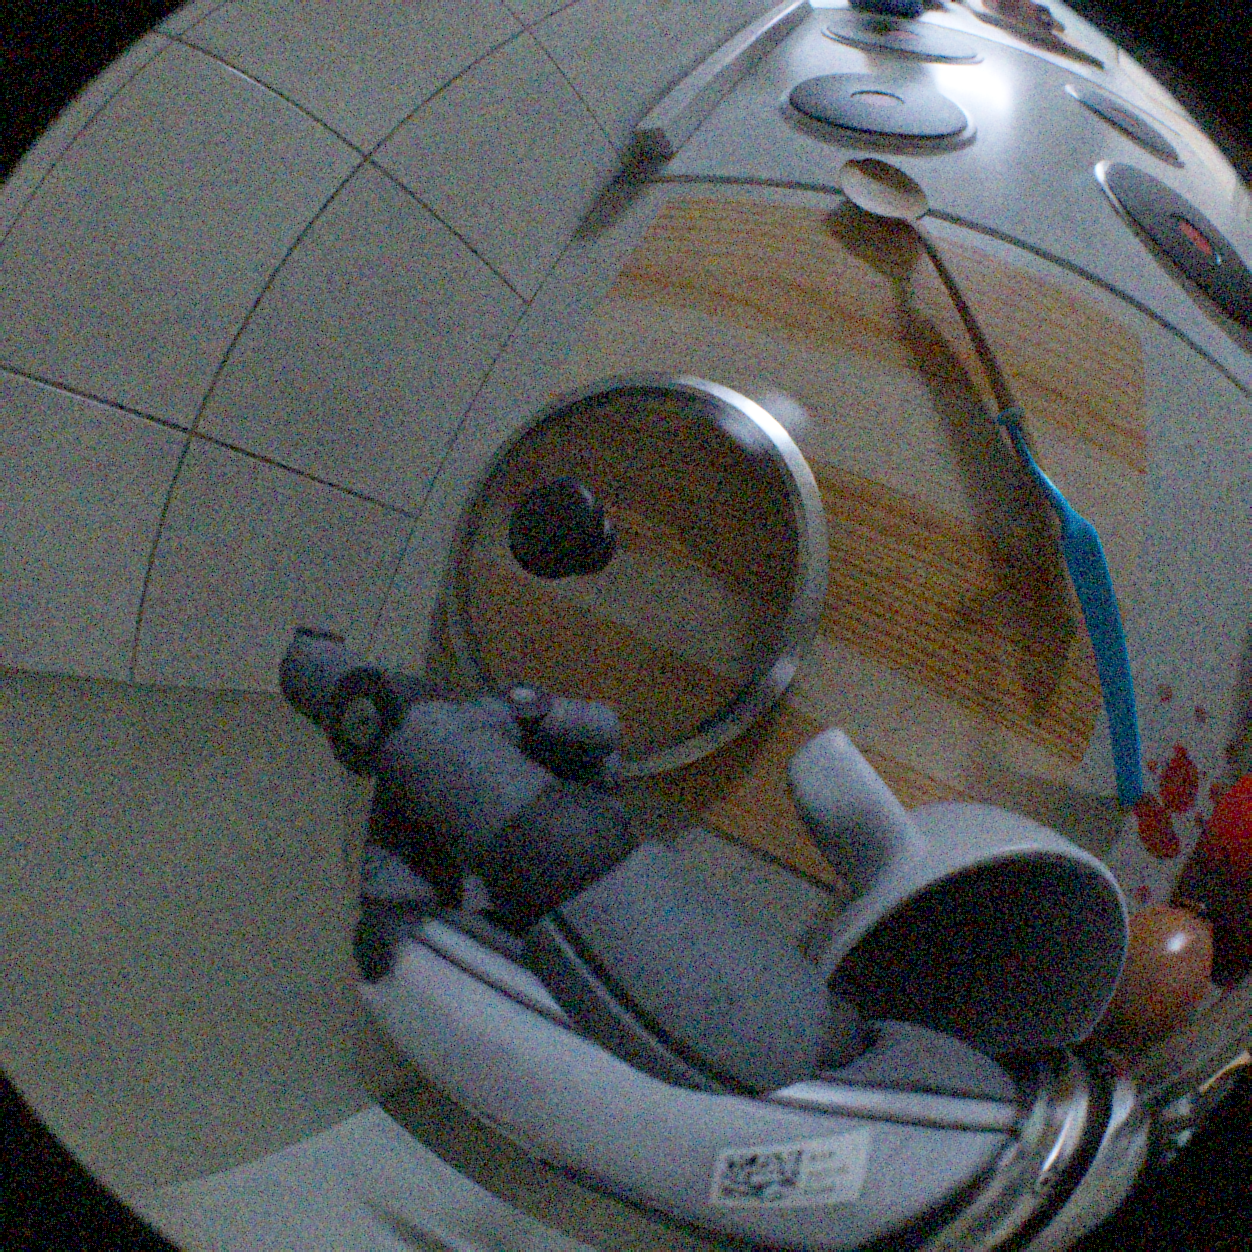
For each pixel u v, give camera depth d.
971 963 0.116
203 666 0.189
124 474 0.122
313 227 0.140
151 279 0.091
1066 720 0.139
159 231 0.080
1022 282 0.152
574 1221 0.406
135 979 0.154
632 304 0.239
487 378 0.275
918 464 0.175
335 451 0.215
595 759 0.096
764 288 0.209
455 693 0.253
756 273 0.212
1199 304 0.086
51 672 0.109
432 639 0.264
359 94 0.104
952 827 0.093
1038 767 0.142
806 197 0.205
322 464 0.212
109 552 0.127
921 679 0.168
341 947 0.361
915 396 0.177
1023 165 0.140
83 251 0.052
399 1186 0.367
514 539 0.177
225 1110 0.220
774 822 0.183
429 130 0.147
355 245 0.163
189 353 0.126
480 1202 0.398
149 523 0.142
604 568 0.195
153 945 0.175
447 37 0.104
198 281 0.111
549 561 0.170
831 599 0.185
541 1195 0.458
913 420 0.177
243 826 0.241
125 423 0.114
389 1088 0.562
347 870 0.342
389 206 0.163
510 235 0.230
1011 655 0.153
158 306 0.101
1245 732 0.085
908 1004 0.114
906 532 0.175
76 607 0.117
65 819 0.121
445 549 0.268
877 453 0.182
